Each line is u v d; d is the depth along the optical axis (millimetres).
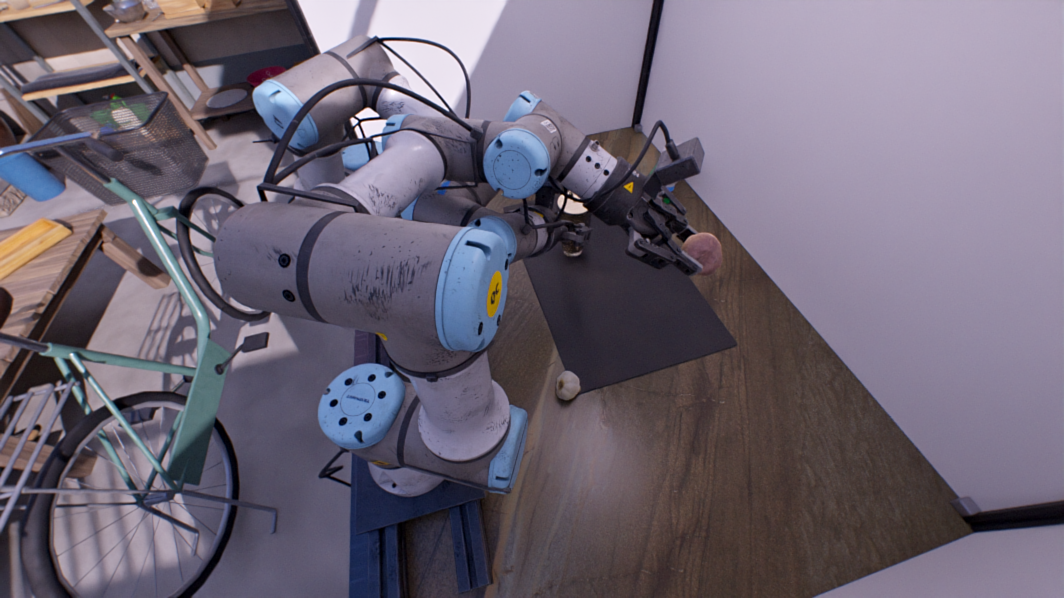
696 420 600
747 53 686
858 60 509
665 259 442
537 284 785
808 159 619
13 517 1294
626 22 912
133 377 1618
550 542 511
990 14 377
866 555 481
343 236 205
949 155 438
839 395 611
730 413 603
